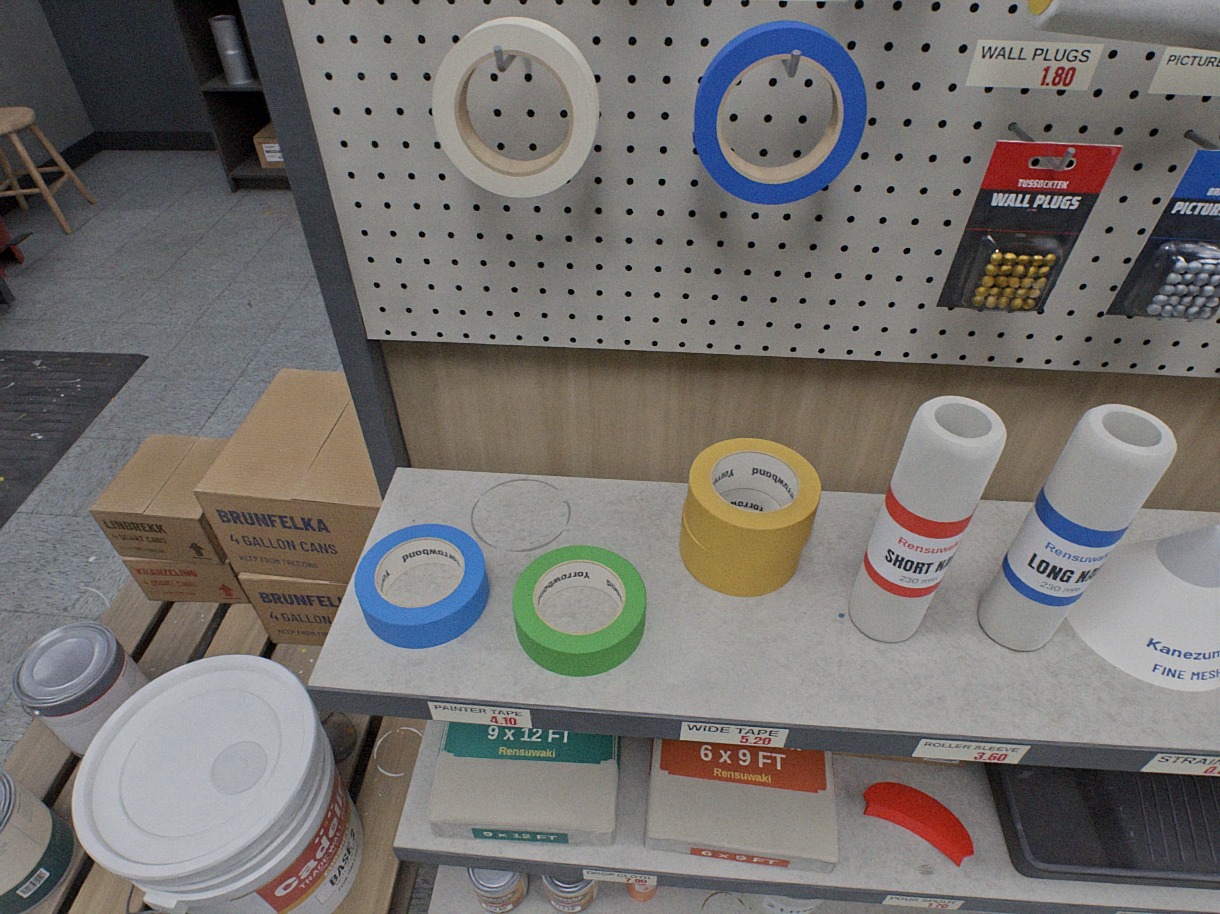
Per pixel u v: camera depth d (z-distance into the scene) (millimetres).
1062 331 649
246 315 2676
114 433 2204
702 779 885
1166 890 824
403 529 708
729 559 658
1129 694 612
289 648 1515
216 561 1489
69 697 1224
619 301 669
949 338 664
